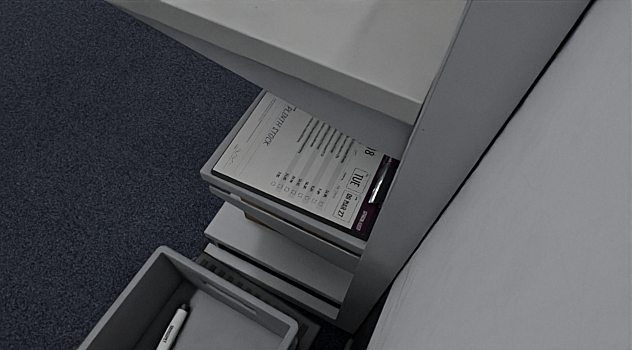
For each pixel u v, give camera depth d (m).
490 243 0.210
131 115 1.415
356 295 0.795
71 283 1.117
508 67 0.265
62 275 1.127
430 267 0.363
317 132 0.798
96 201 1.245
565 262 0.122
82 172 1.292
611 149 0.125
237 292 0.529
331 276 1.027
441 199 0.415
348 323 1.001
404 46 0.358
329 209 0.716
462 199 0.356
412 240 0.513
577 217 0.127
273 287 1.069
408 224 0.486
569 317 0.106
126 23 1.645
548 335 0.113
